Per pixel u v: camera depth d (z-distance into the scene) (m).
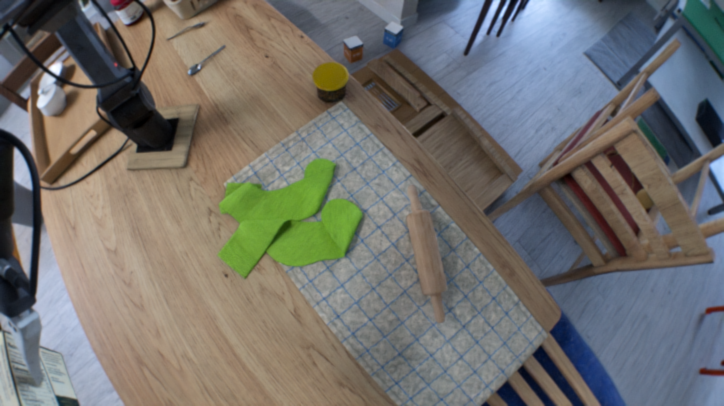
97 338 0.477
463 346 0.497
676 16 1.845
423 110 1.486
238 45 0.676
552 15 1.792
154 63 0.665
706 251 0.429
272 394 0.471
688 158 1.500
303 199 0.561
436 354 0.493
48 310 1.146
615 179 0.633
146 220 0.551
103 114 0.573
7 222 0.132
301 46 0.673
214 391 0.467
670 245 0.614
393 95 1.506
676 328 1.169
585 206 0.867
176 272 0.525
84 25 0.309
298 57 0.663
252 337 0.499
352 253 0.540
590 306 1.228
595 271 0.914
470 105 1.510
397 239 0.548
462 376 0.481
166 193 0.568
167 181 0.575
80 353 1.101
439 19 1.692
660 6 2.011
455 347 0.496
